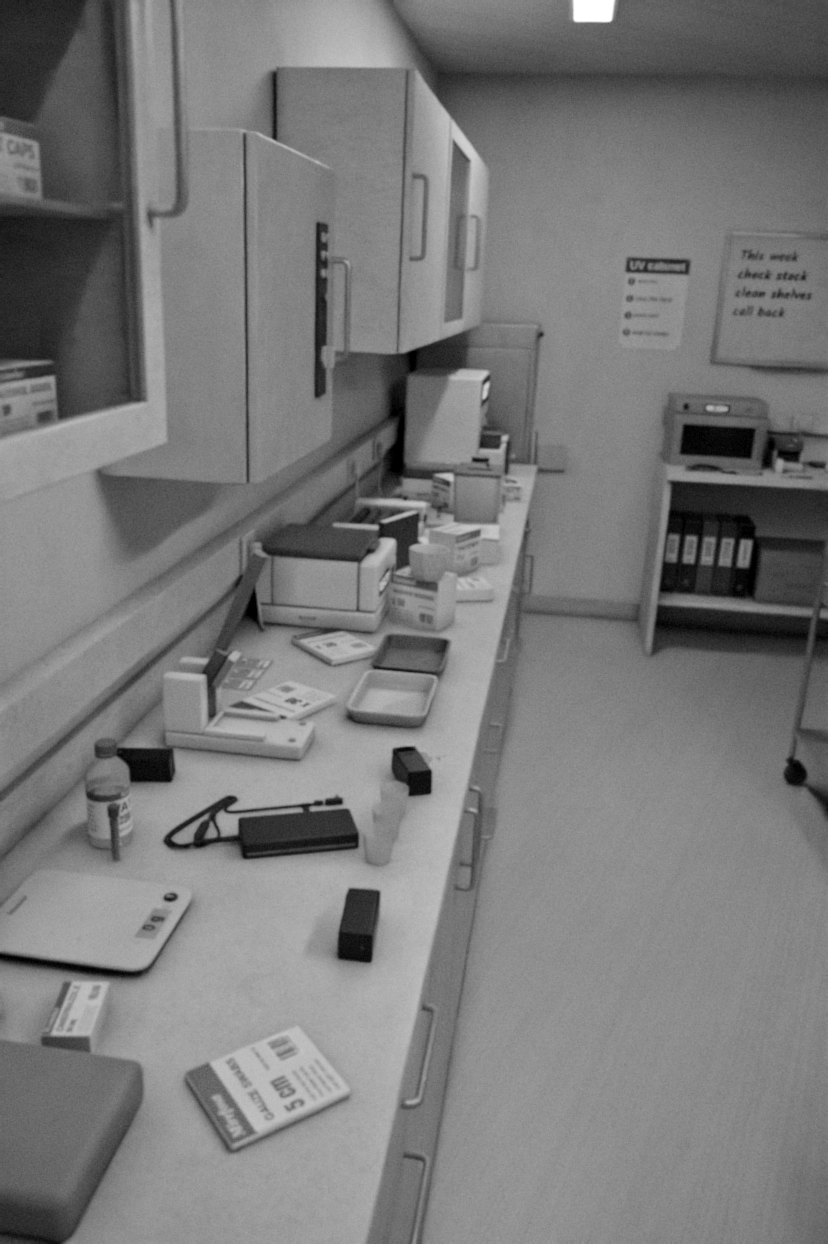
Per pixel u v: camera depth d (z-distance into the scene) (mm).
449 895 1747
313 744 1770
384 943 1245
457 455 4112
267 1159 934
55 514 1497
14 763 1342
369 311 2446
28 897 1278
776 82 4572
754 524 4877
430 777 1604
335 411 3258
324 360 1858
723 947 2746
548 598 5458
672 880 3050
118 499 1707
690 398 4771
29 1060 972
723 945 2755
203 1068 1024
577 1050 2354
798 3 3416
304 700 1911
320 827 1452
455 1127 2126
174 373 1535
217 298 1491
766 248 4774
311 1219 876
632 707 4305
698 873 3092
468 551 2838
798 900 2974
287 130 2351
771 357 4916
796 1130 2153
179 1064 1042
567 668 4718
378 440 3731
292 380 1707
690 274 4871
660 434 5119
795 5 3441
